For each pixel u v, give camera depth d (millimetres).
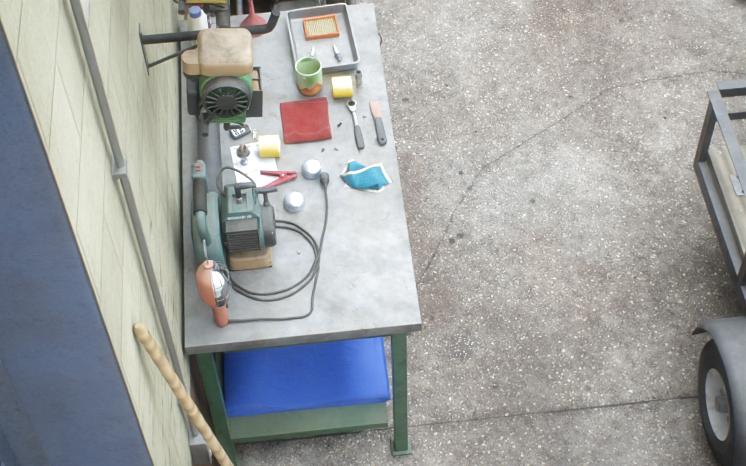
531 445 4153
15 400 2607
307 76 3969
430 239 4679
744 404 3737
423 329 4439
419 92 5137
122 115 2810
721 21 5347
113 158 2603
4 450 2696
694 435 4161
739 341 3837
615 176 4843
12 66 1809
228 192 3508
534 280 4556
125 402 2538
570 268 4584
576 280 4551
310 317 3541
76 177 2197
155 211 3217
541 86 5141
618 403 4241
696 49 5249
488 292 4528
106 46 2677
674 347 4370
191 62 3019
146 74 3306
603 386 4282
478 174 4865
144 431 2683
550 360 4350
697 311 4458
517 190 4812
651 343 4382
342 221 3746
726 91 4183
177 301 3502
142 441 2665
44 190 2021
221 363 4138
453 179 4853
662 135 4964
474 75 5188
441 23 5379
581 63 5215
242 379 4050
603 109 5056
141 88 3178
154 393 2886
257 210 3525
